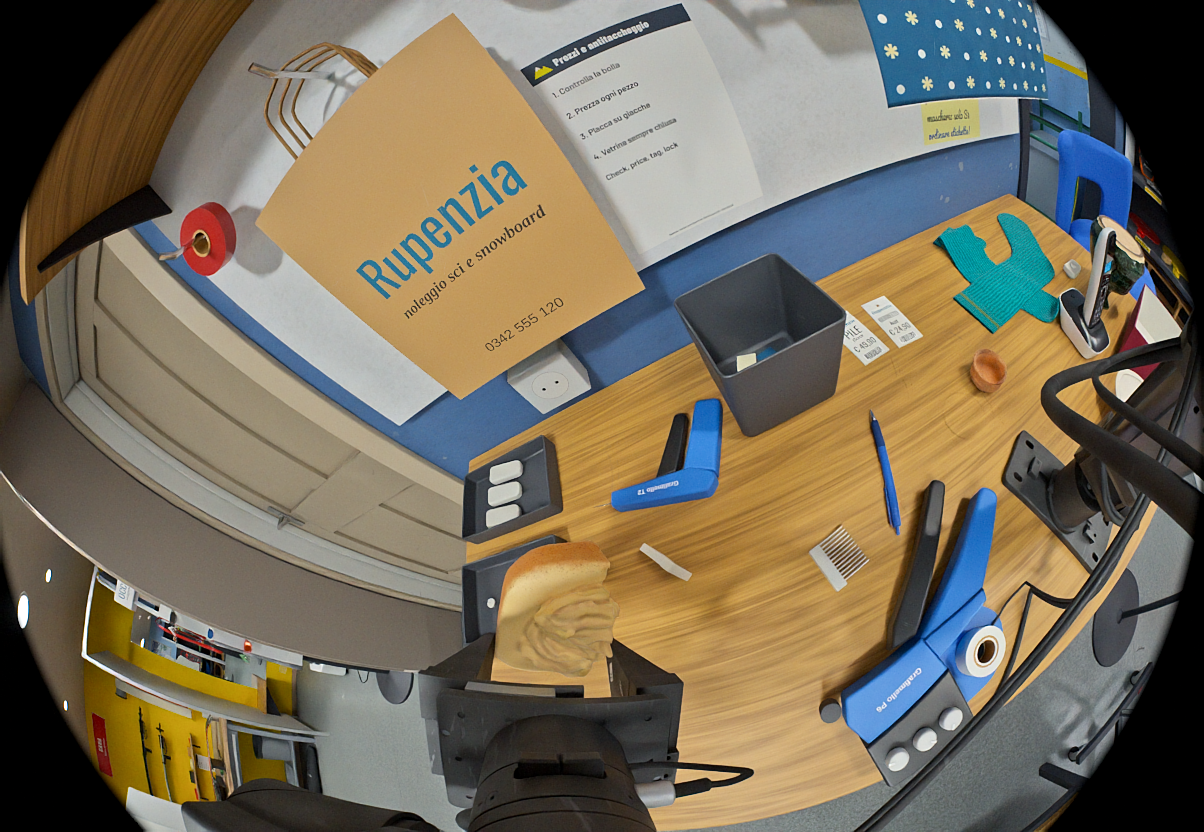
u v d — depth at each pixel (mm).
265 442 625
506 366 365
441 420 540
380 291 268
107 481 295
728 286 368
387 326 297
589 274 301
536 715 110
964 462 226
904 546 233
